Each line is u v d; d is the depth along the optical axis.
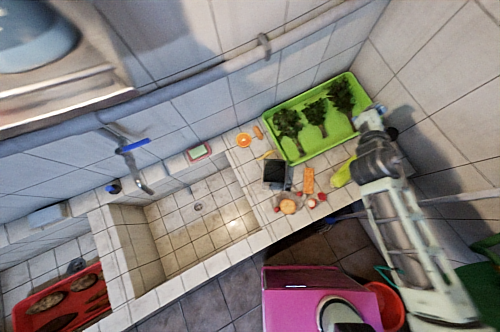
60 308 1.091
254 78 0.752
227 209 1.177
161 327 1.556
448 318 0.369
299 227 0.896
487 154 0.714
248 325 1.541
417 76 0.781
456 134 0.757
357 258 1.626
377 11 0.775
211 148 0.990
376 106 0.572
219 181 1.216
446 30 0.669
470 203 0.833
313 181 0.926
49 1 0.259
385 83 0.901
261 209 0.917
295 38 0.605
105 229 0.914
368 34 0.868
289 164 0.911
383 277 1.597
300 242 1.658
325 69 0.936
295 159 0.964
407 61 0.790
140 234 1.056
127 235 0.964
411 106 0.844
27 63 0.267
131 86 0.272
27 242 0.967
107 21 0.428
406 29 0.756
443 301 0.374
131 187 0.953
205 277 0.859
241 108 0.888
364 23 0.794
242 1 0.502
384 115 0.973
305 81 0.943
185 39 0.515
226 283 1.603
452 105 0.729
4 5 0.229
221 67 0.580
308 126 1.002
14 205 0.843
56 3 0.297
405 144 0.944
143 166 0.964
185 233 1.152
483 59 0.629
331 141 0.981
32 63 0.268
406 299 0.414
